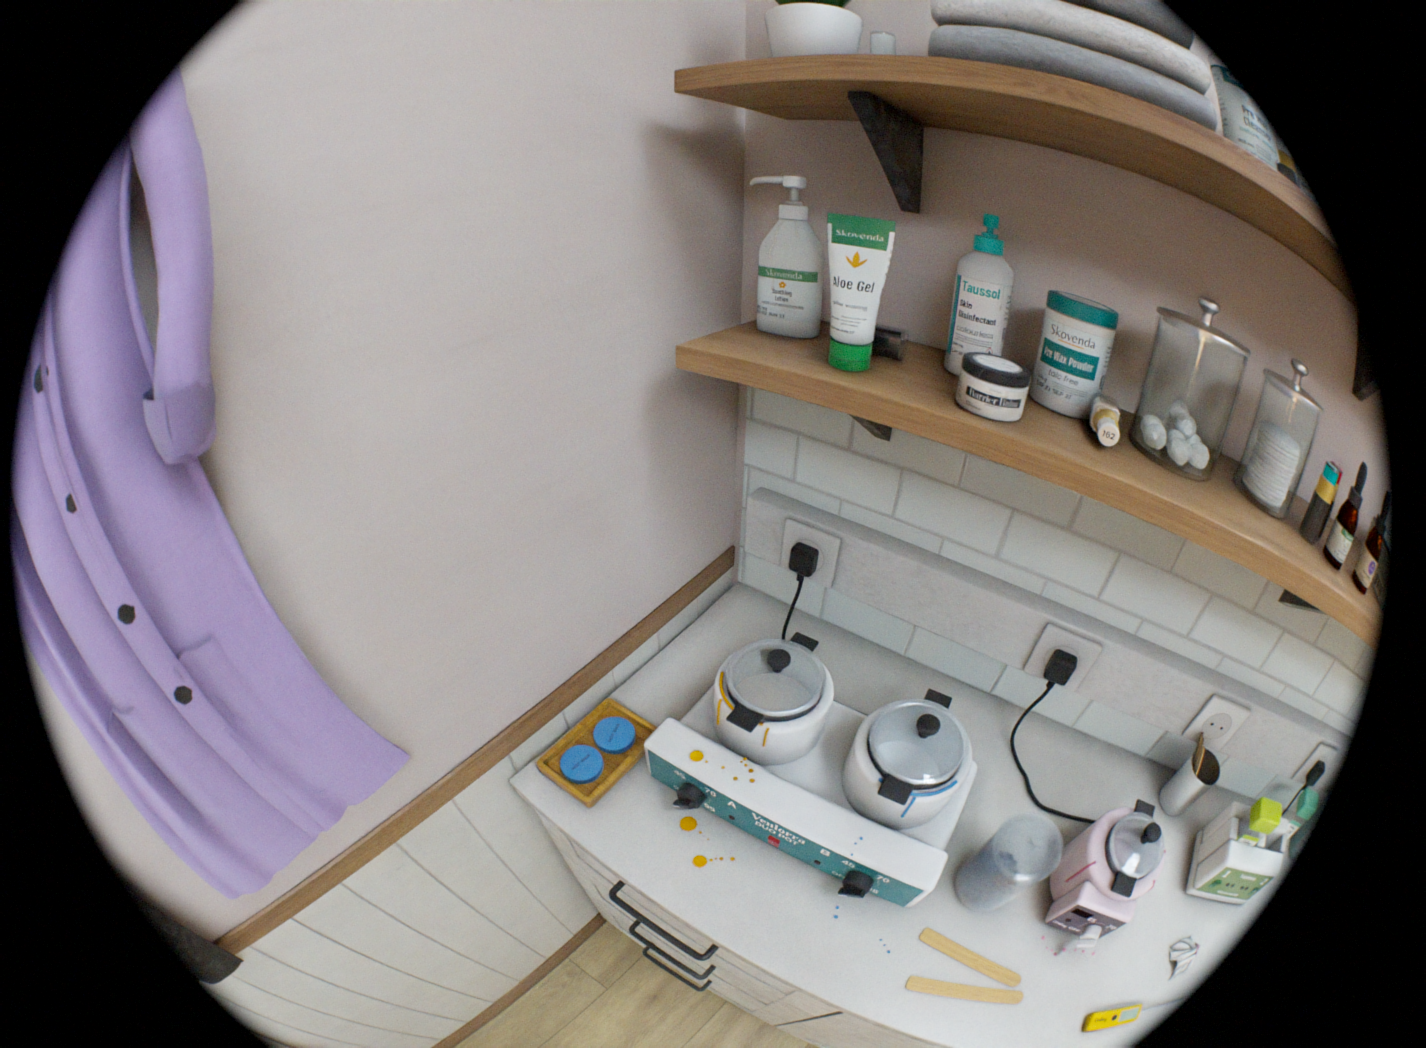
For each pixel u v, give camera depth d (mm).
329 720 350
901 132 393
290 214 238
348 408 334
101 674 154
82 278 95
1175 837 419
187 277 153
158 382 161
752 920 453
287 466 306
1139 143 218
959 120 362
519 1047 749
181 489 210
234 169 185
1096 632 525
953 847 505
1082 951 336
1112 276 392
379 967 478
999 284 407
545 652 614
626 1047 791
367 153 261
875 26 393
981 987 340
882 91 315
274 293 253
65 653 126
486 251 379
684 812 572
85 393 125
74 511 131
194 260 153
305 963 358
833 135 502
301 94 194
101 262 107
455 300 376
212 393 203
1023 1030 272
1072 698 607
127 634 178
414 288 343
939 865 424
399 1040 534
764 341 536
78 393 120
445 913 582
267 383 273
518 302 426
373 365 340
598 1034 818
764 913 460
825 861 477
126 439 163
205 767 238
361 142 252
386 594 412
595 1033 820
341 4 167
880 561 685
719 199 577
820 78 308
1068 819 501
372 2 185
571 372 506
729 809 532
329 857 400
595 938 1064
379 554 396
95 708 146
